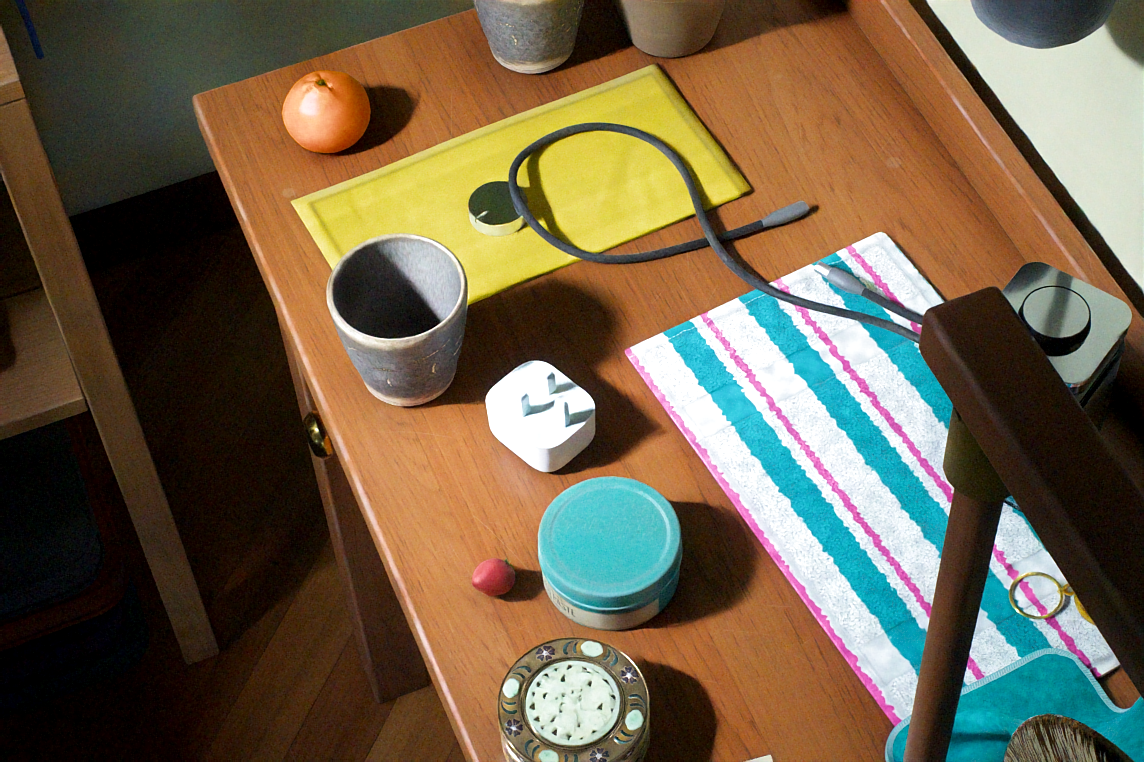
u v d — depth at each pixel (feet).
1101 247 4.491
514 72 4.995
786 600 4.118
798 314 4.519
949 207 4.698
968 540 2.747
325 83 4.766
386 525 4.255
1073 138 4.446
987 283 4.567
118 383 5.890
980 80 4.778
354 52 5.054
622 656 3.928
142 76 7.540
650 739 3.952
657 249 4.633
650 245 4.664
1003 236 4.643
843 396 4.387
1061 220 4.449
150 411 7.726
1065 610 4.068
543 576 4.118
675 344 4.483
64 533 6.526
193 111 7.759
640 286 4.597
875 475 4.268
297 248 4.696
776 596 4.124
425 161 4.821
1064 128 4.469
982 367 2.489
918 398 4.377
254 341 7.901
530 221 4.642
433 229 4.702
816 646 4.056
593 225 4.694
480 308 4.577
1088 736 2.637
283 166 4.844
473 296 4.589
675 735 3.955
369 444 4.374
